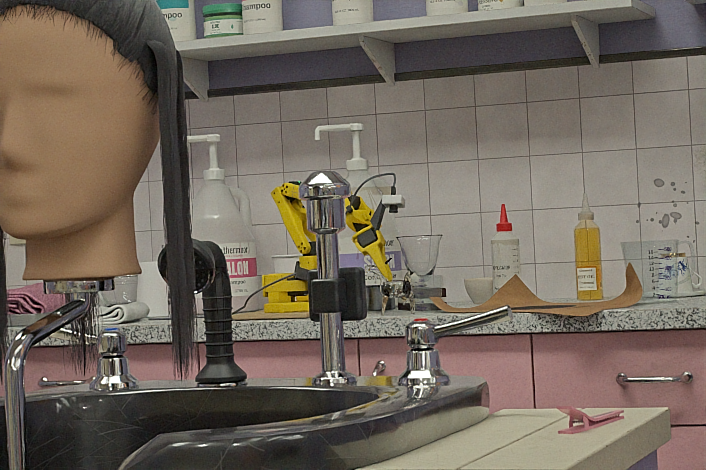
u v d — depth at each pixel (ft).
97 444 5.562
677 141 10.770
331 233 5.614
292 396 5.392
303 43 11.220
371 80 11.514
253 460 4.164
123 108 4.447
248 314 10.292
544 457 4.382
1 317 4.749
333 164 11.642
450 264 11.343
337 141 11.628
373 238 9.955
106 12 4.421
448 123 11.331
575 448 4.527
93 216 4.443
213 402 5.500
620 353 9.358
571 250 11.037
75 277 4.502
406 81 11.435
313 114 11.690
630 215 10.890
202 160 12.010
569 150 11.029
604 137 10.943
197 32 12.039
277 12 11.364
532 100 11.115
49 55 4.344
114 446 5.568
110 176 4.450
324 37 10.943
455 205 11.323
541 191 11.103
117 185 4.487
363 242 9.964
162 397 5.562
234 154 11.917
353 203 10.119
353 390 5.258
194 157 12.033
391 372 9.857
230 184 11.933
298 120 11.732
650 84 10.827
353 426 4.345
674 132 10.776
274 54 11.798
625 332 9.345
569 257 11.042
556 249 11.073
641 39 10.873
